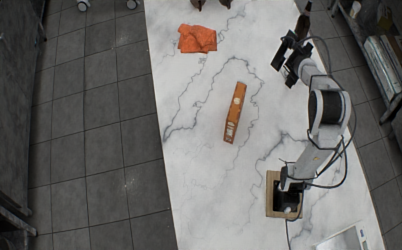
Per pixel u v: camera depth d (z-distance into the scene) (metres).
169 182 0.985
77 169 1.935
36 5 2.355
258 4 1.345
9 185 1.414
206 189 0.979
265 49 1.230
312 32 2.511
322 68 1.201
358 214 0.939
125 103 2.161
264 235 0.916
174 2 1.335
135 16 2.531
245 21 1.294
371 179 1.940
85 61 2.321
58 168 1.930
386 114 2.018
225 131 0.999
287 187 0.826
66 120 2.091
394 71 1.985
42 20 2.542
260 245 0.903
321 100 0.592
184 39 1.236
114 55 2.346
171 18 1.291
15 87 1.660
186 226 0.926
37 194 1.840
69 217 1.791
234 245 0.903
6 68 1.544
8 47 1.504
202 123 1.079
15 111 1.628
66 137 2.033
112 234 1.765
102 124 2.085
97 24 2.495
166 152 1.030
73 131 2.055
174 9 1.316
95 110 2.131
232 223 0.933
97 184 1.898
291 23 1.302
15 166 1.531
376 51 2.058
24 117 1.761
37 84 2.225
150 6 1.324
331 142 0.625
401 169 1.969
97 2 2.618
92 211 1.819
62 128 2.062
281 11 1.332
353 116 2.160
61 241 1.719
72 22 2.514
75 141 2.022
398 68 2.025
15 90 1.657
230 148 1.041
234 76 1.167
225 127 0.980
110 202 1.852
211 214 0.944
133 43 2.399
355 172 1.006
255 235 0.917
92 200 1.850
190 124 1.076
